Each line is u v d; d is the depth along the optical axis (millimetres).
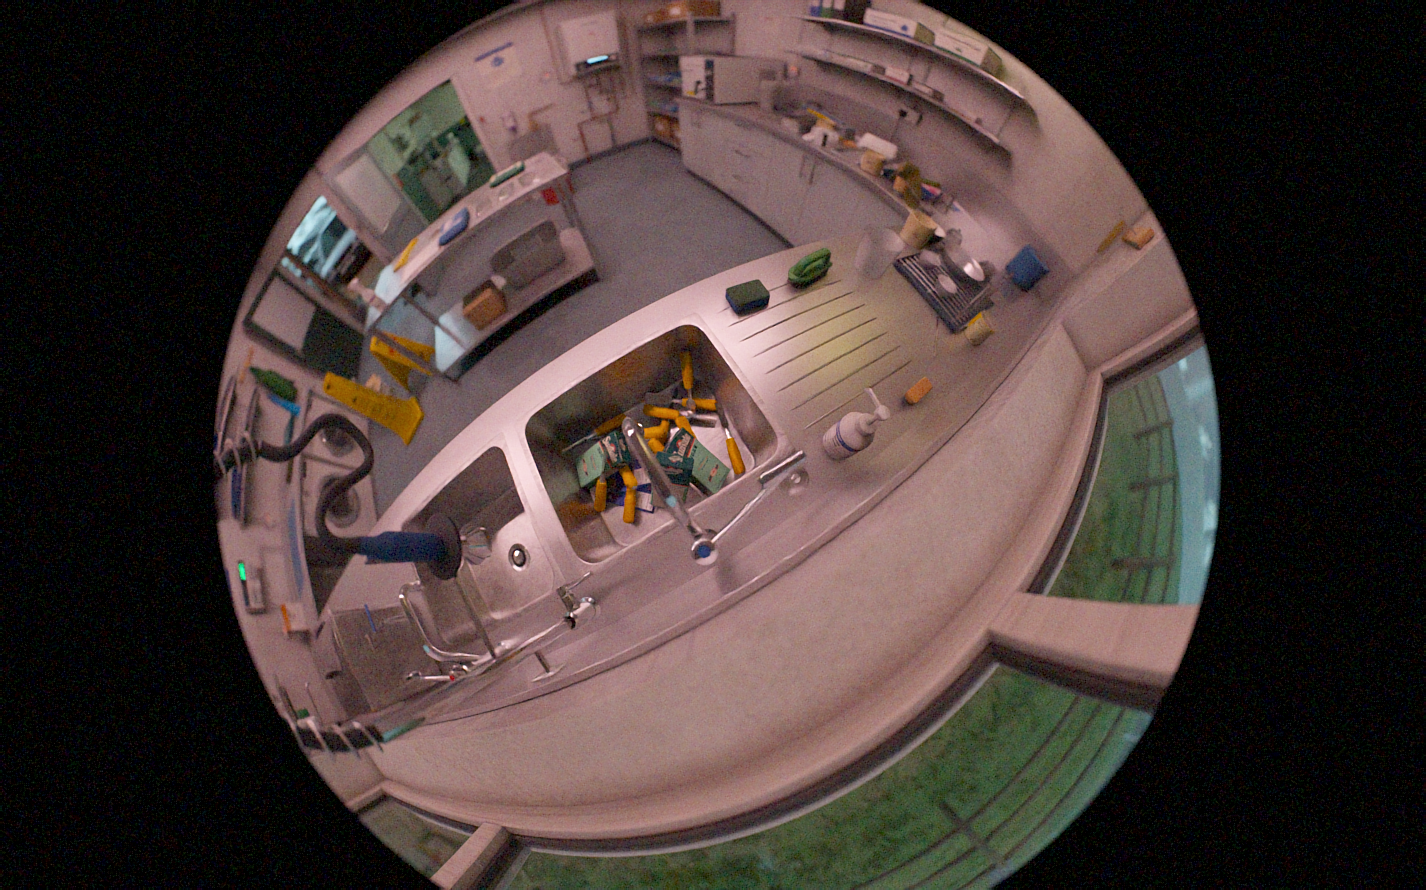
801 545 318
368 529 1257
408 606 317
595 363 642
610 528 807
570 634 529
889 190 844
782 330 661
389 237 968
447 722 233
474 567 772
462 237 814
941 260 718
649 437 801
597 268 1602
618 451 735
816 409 623
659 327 660
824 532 312
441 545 253
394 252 1091
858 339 661
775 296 681
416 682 364
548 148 1726
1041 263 578
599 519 788
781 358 646
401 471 1489
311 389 773
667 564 562
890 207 916
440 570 252
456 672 332
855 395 630
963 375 653
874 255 730
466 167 2394
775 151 1155
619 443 744
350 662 199
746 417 729
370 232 712
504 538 794
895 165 902
